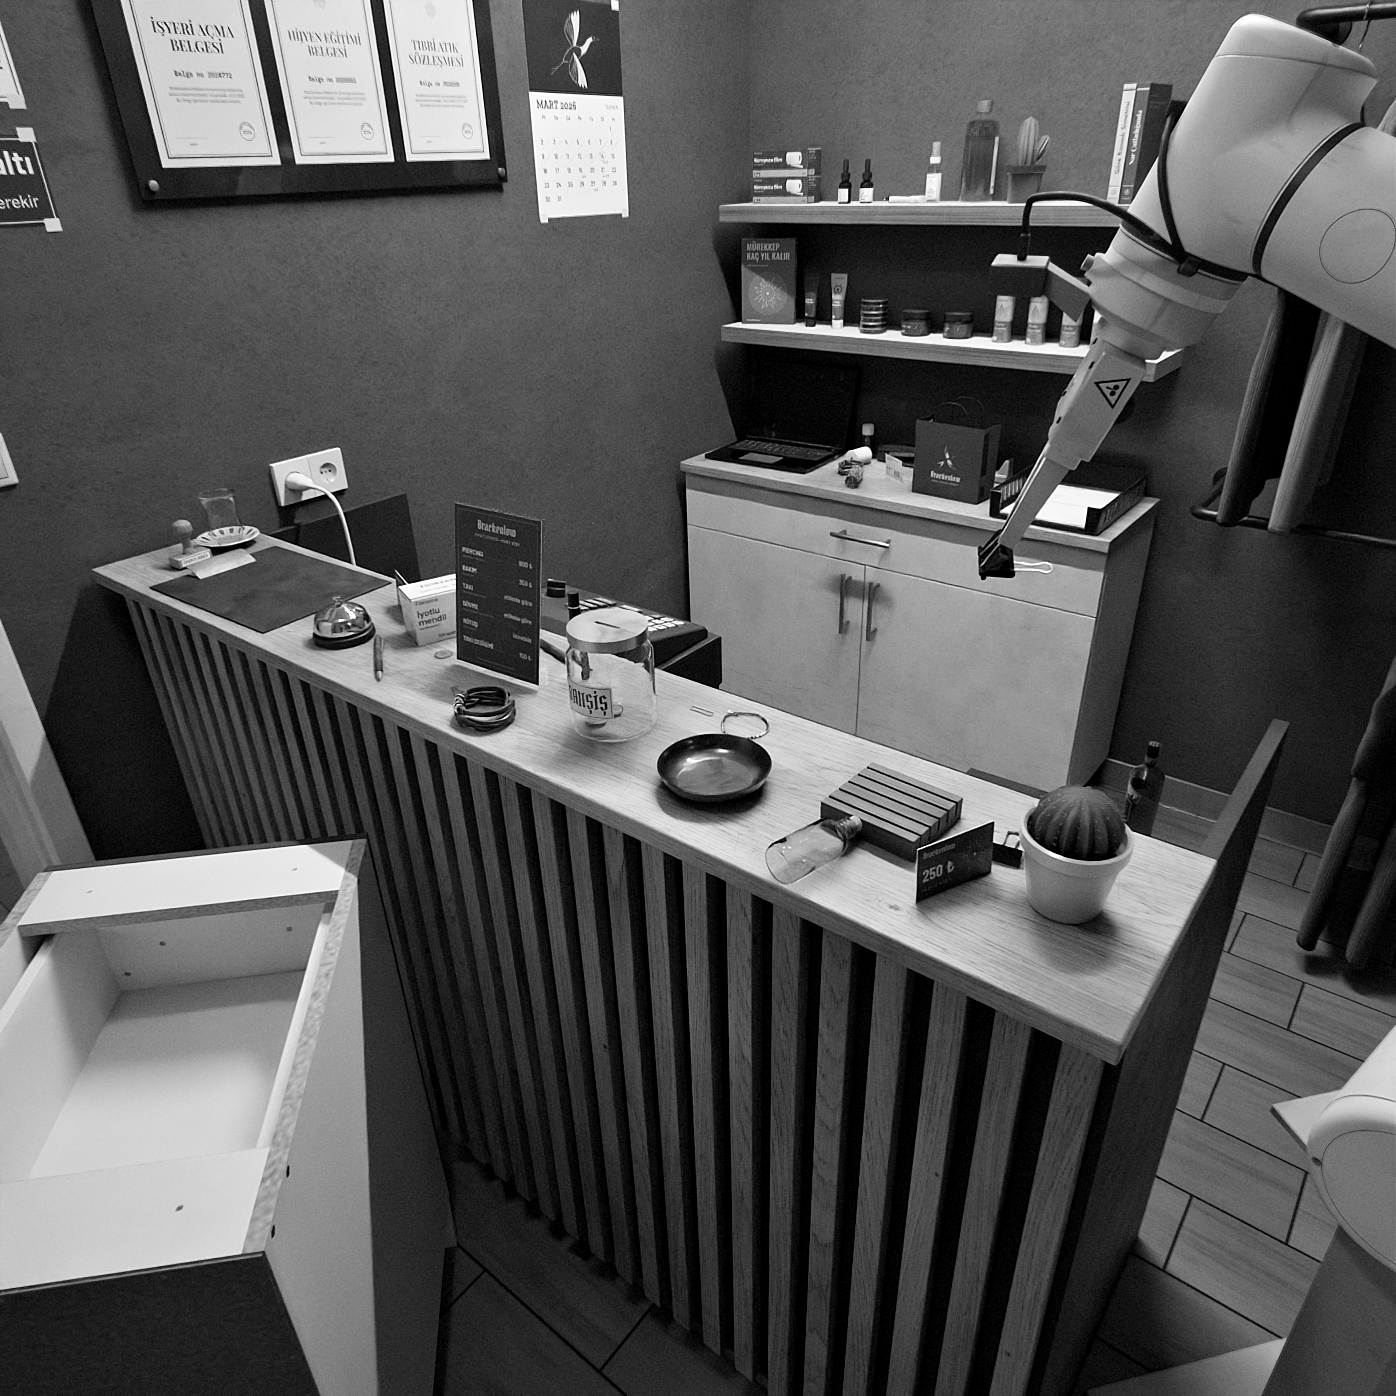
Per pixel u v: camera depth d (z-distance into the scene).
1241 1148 1.767
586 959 1.217
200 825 1.940
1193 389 2.269
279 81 1.696
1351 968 2.142
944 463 2.398
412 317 2.043
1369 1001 2.059
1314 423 1.719
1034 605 2.320
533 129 2.147
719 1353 1.417
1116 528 2.209
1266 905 2.326
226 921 1.292
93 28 1.485
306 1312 0.878
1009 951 0.812
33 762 1.691
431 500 2.208
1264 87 0.636
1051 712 2.402
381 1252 1.156
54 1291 0.776
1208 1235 1.628
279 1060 1.211
